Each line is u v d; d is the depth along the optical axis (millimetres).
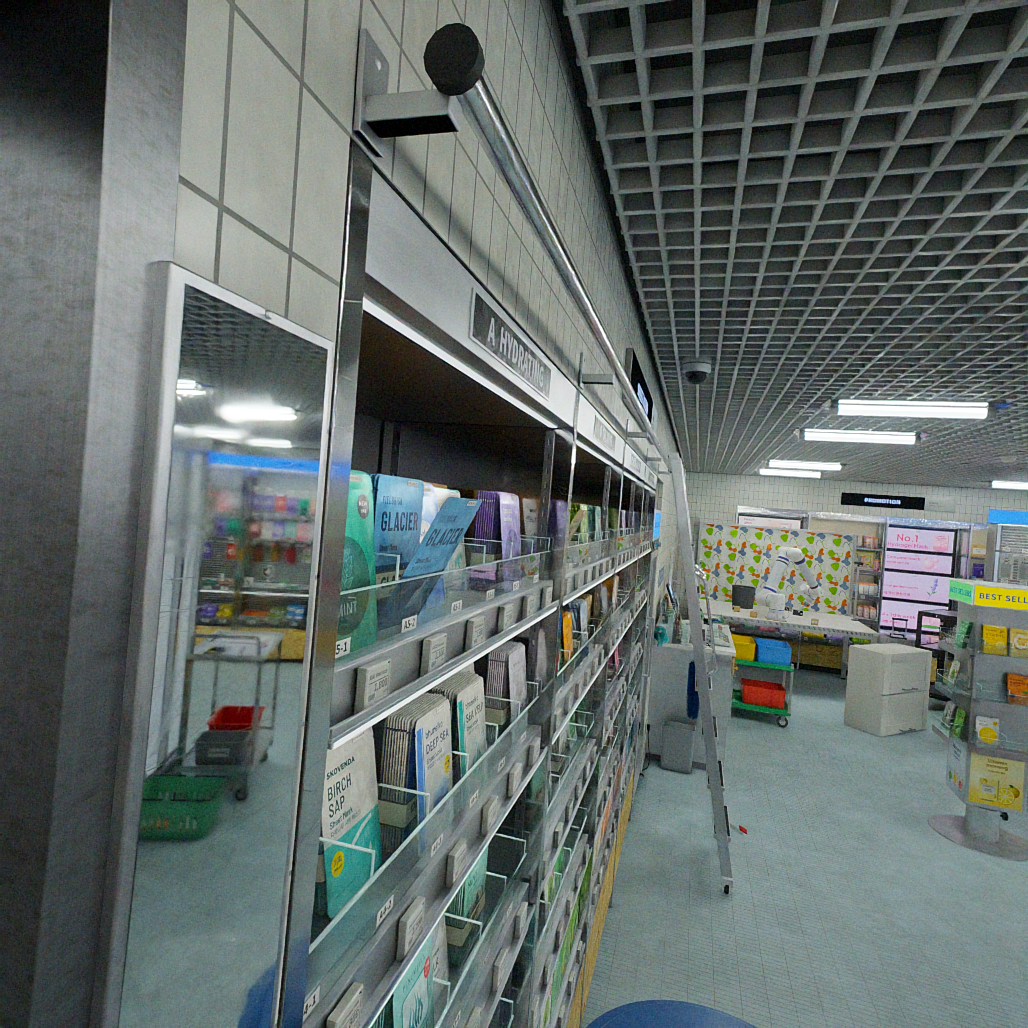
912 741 5983
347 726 529
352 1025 593
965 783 4082
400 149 535
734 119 1122
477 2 668
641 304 2098
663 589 5971
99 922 310
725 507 8843
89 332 281
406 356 776
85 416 281
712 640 3306
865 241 1607
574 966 2097
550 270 1039
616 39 980
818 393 3246
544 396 1073
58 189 287
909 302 1935
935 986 2768
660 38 962
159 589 315
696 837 3816
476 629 841
